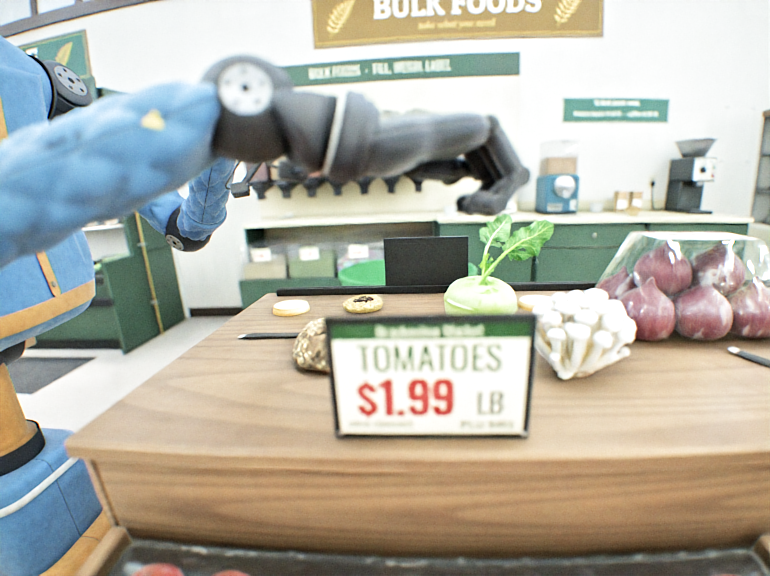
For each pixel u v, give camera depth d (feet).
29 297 1.548
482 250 9.136
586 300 1.208
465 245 2.249
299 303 2.094
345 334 0.915
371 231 11.098
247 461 0.972
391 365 0.931
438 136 0.892
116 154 0.693
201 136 0.754
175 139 0.723
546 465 0.917
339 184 9.842
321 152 0.859
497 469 0.928
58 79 1.903
